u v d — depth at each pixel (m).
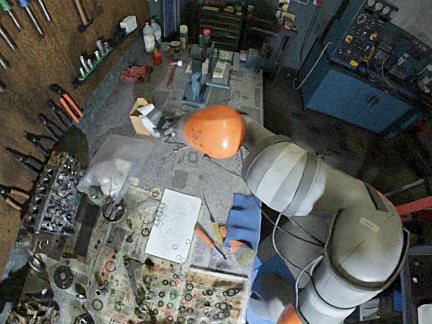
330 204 0.295
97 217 0.717
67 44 0.573
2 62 0.337
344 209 0.274
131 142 0.904
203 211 0.788
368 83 1.720
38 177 0.597
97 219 0.713
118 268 0.637
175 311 0.590
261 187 0.321
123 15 0.863
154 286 0.625
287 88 2.647
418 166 2.156
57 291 0.549
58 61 0.561
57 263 0.599
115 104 1.011
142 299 0.596
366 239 0.197
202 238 0.714
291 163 0.292
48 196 0.528
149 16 1.162
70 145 0.791
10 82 0.393
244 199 0.824
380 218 0.210
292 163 0.292
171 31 1.544
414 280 0.689
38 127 0.556
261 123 1.049
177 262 0.679
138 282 0.624
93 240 0.671
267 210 1.741
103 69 0.876
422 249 0.677
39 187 0.536
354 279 0.190
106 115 0.968
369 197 0.254
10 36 0.341
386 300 1.194
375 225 0.204
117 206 0.741
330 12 1.777
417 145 2.222
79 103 0.768
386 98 1.800
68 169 0.627
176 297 0.616
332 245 0.240
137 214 0.747
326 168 0.294
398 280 1.285
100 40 0.710
